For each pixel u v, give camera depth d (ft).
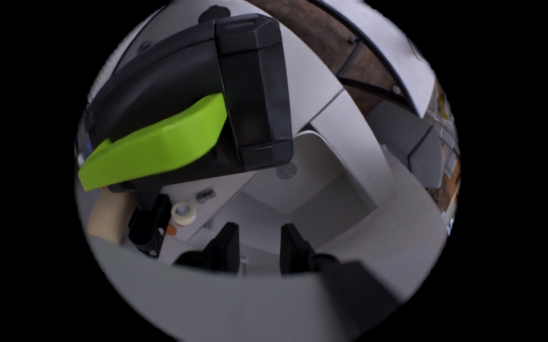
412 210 1.332
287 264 0.213
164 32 0.458
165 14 0.364
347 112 0.841
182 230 1.313
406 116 2.712
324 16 2.293
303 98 0.783
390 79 3.226
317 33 2.620
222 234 0.236
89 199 0.744
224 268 0.190
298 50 0.633
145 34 0.411
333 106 0.817
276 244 1.818
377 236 1.577
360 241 1.731
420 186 1.356
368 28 0.606
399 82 0.919
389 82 3.288
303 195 2.286
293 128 0.876
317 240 1.835
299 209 2.379
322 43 2.777
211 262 0.186
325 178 2.148
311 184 2.181
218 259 0.187
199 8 0.417
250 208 1.971
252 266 1.844
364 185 1.210
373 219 1.579
